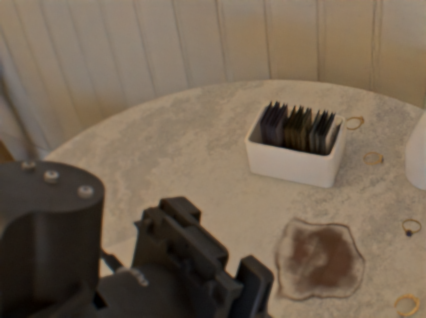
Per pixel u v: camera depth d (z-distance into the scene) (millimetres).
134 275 298
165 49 1008
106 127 673
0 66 1234
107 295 273
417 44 838
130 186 608
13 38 1145
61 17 1046
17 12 1085
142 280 296
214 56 980
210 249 313
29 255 211
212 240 320
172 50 1004
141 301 283
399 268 553
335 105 721
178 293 303
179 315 296
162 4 941
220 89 733
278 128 604
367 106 722
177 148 654
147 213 331
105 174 618
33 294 216
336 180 632
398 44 848
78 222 224
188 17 941
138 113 694
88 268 236
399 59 865
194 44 977
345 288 534
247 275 313
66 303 211
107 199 592
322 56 907
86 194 233
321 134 596
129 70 1078
